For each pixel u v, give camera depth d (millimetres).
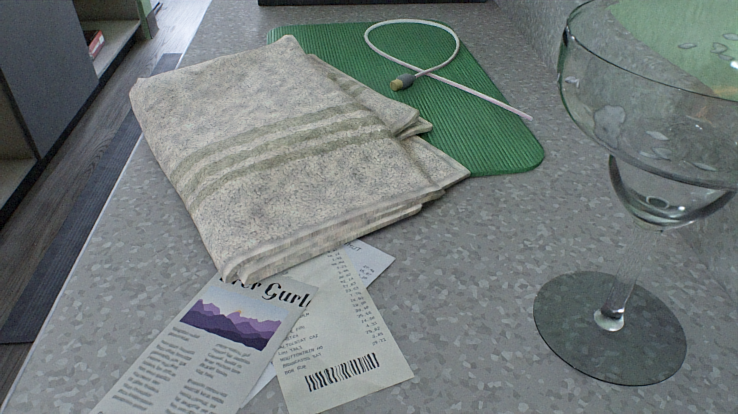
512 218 371
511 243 351
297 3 715
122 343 285
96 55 2518
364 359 278
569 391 265
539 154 428
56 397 260
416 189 369
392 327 296
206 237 333
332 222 340
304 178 361
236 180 349
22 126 1775
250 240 323
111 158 2052
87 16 2888
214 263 327
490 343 288
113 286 317
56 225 1748
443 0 729
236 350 280
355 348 283
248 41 620
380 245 348
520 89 530
